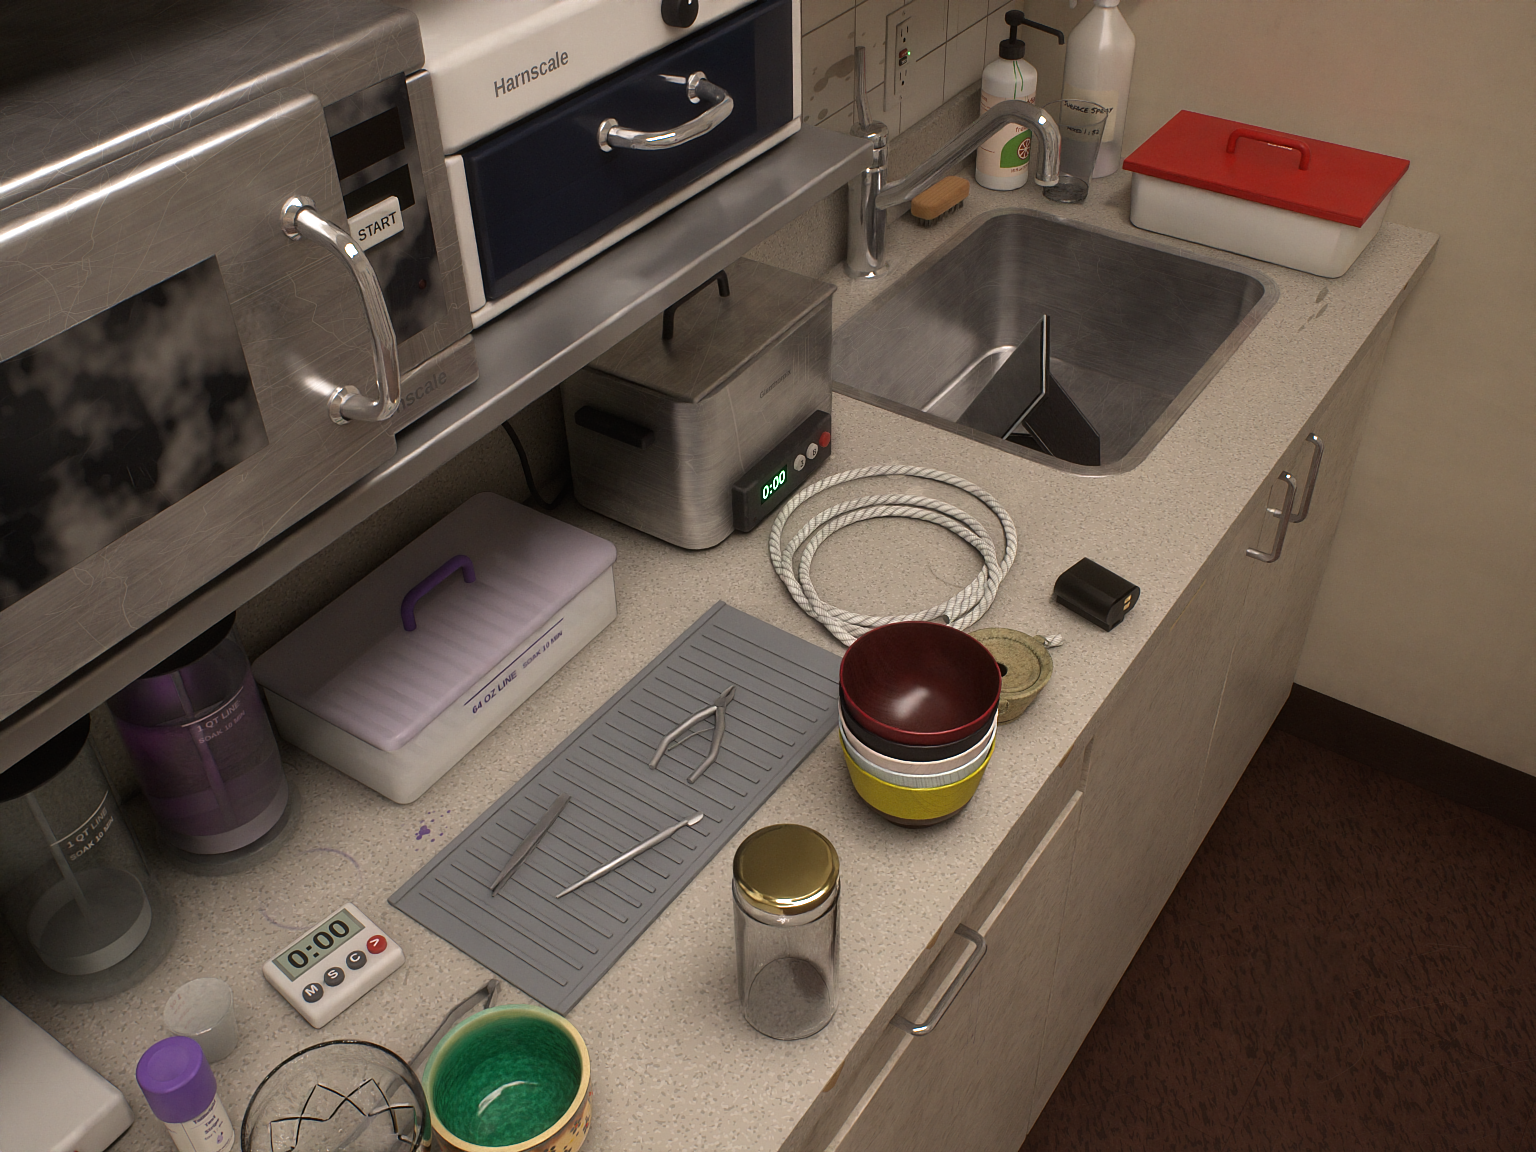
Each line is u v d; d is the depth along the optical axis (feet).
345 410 2.396
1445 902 7.109
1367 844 7.387
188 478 2.216
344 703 3.710
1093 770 4.593
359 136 2.373
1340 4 5.853
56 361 1.967
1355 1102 6.327
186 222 2.059
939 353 6.187
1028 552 4.522
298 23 2.350
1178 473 4.814
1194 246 5.980
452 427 2.766
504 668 3.917
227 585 2.437
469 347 2.770
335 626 3.932
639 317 3.128
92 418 2.043
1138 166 5.909
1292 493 5.154
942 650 3.658
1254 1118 6.280
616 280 3.174
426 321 2.648
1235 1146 6.186
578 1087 2.911
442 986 3.378
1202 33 6.226
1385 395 6.634
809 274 5.766
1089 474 4.811
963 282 6.171
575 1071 3.045
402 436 2.742
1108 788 4.865
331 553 4.120
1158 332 6.134
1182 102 6.437
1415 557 6.988
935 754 3.409
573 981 3.370
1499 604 6.871
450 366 2.746
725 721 3.987
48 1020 3.330
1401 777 7.703
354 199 2.411
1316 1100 6.337
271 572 2.508
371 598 4.016
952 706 3.672
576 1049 2.976
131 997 3.372
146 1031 3.304
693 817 3.711
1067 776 4.397
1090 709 4.008
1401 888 7.177
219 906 3.563
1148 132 6.601
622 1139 3.084
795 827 3.103
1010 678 3.957
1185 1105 6.332
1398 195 6.126
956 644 3.631
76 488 2.061
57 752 3.019
